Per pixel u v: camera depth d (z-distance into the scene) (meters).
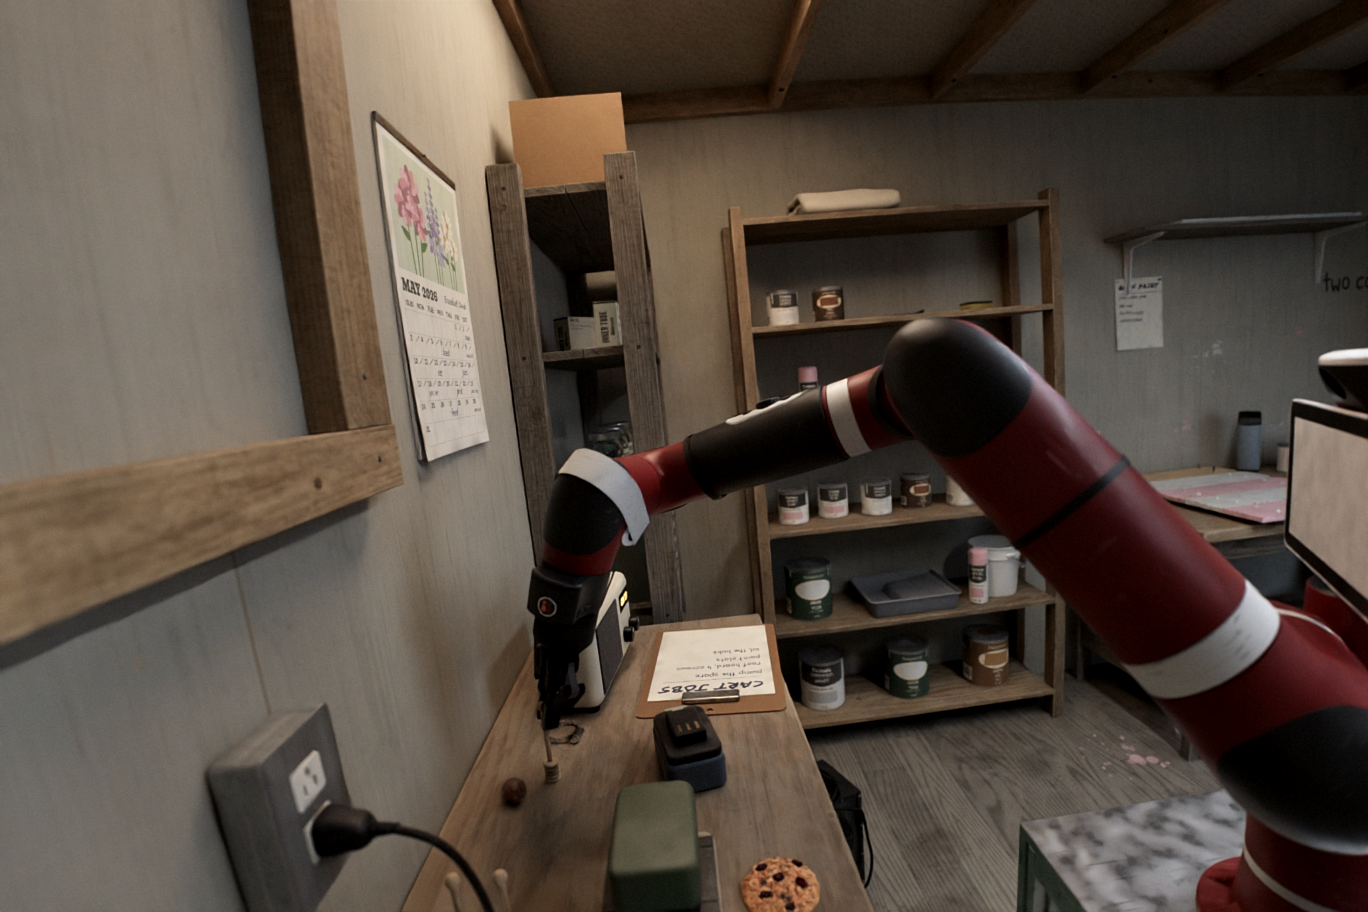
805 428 0.673
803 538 2.366
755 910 0.534
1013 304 2.210
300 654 0.478
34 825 0.256
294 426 0.504
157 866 0.318
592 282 2.195
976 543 2.313
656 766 0.776
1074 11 1.729
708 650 1.096
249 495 0.388
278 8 0.473
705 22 1.676
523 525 1.233
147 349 0.356
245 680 0.412
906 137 2.174
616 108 1.256
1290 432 0.606
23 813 0.252
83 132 0.317
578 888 0.585
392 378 0.702
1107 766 1.877
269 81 0.481
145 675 0.330
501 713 0.942
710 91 2.086
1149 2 1.690
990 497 0.458
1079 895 0.657
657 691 0.964
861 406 0.647
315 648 0.499
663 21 1.652
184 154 0.396
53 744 0.271
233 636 0.406
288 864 0.371
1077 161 2.214
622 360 1.589
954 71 1.933
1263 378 2.370
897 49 1.911
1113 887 0.660
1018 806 1.760
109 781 0.298
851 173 2.184
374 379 0.581
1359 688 0.377
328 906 0.465
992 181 2.210
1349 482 0.472
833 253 2.221
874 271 2.237
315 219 0.499
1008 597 2.166
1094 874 0.682
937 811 1.785
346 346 0.533
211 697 0.378
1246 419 2.264
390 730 0.607
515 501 1.192
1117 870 0.683
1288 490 0.613
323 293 0.508
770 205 2.187
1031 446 0.434
